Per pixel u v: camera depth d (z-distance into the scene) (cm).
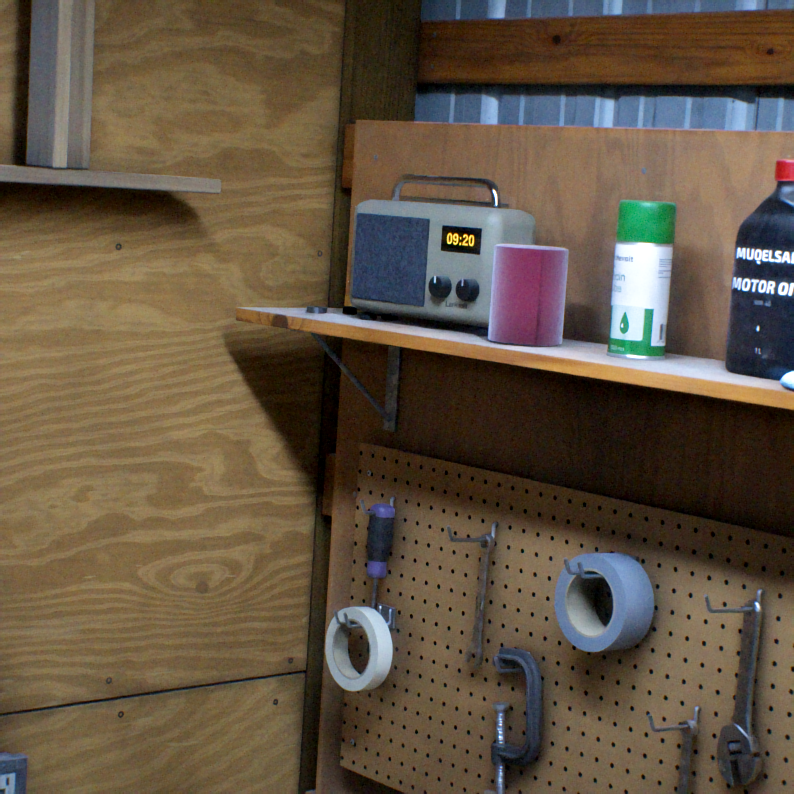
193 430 274.8
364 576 277.0
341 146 284.9
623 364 216.7
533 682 248.8
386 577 273.4
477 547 259.2
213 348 275.2
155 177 251.9
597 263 244.7
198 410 274.9
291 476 286.8
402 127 271.9
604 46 264.0
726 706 228.0
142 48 262.0
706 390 205.5
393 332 243.2
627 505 238.8
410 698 270.2
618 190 241.7
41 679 264.4
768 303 208.7
